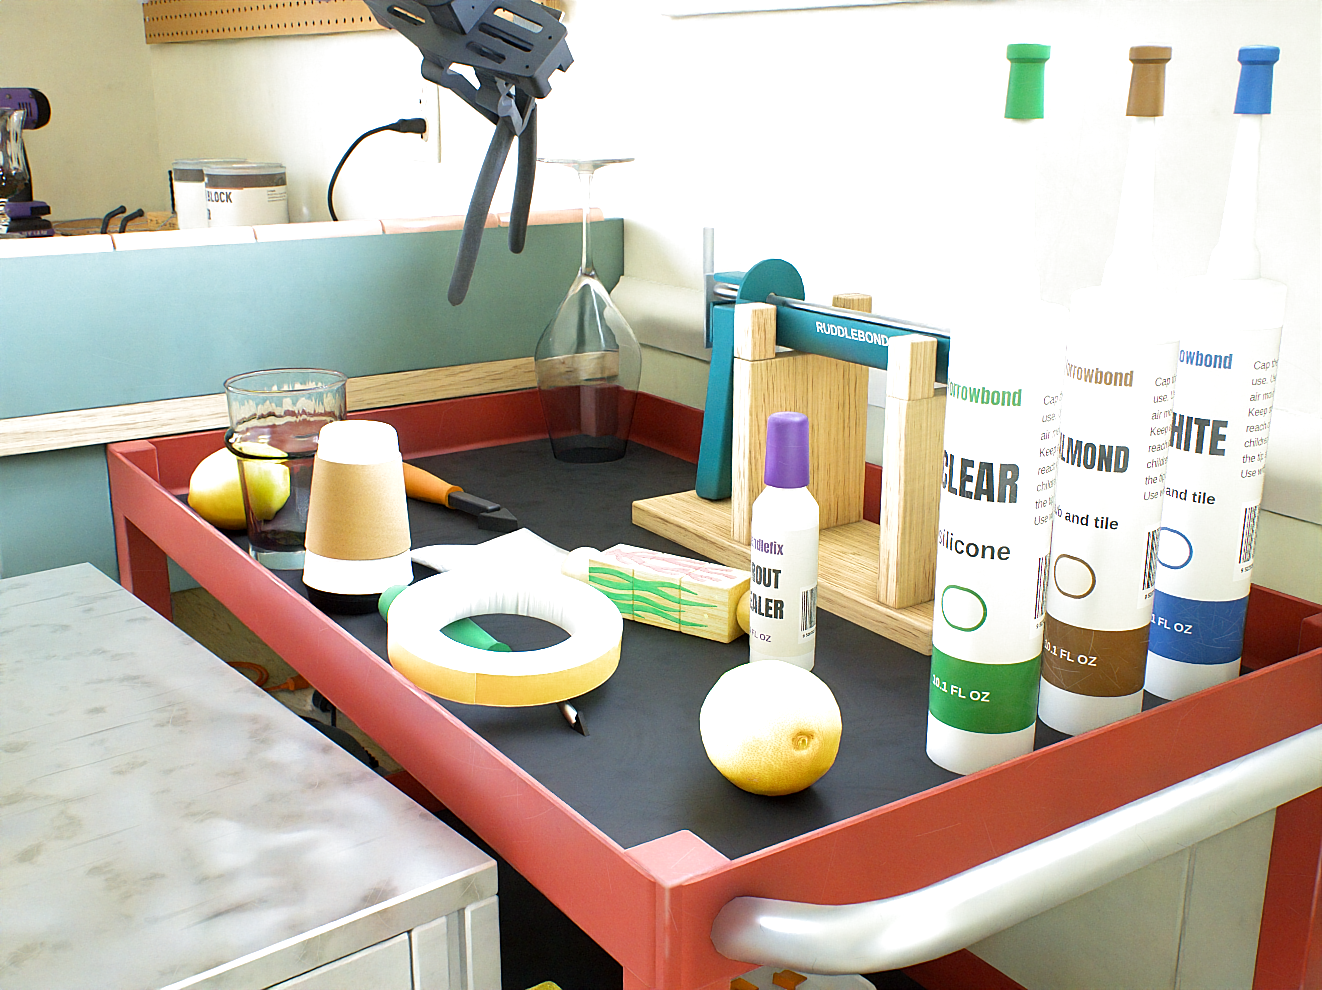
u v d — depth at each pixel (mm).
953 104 992
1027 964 1059
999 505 623
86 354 1111
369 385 1249
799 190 1140
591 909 536
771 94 1150
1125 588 676
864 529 968
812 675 632
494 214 1283
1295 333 808
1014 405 610
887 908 454
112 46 2477
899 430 796
